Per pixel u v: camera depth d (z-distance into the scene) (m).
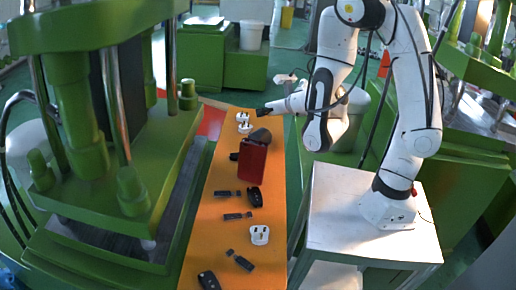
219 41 2.833
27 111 2.499
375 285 1.338
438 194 1.155
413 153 0.544
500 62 0.882
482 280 0.583
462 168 1.049
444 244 1.432
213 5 10.332
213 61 2.975
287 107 0.887
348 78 4.157
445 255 1.469
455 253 1.493
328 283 1.114
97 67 0.523
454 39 1.252
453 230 1.340
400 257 0.644
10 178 0.657
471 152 1.039
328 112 0.711
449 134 1.061
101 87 0.553
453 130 1.046
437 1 16.822
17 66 3.882
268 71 3.945
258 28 2.893
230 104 2.730
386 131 1.444
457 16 1.169
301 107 0.836
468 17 1.016
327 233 0.714
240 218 0.718
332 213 0.777
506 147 1.062
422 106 0.519
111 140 0.641
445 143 1.072
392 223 0.738
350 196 0.842
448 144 1.069
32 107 2.585
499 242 0.560
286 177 1.896
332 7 0.611
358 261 0.670
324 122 0.720
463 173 1.067
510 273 0.462
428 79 0.510
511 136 1.122
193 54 2.935
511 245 0.498
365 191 0.867
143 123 0.713
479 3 0.900
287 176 1.852
